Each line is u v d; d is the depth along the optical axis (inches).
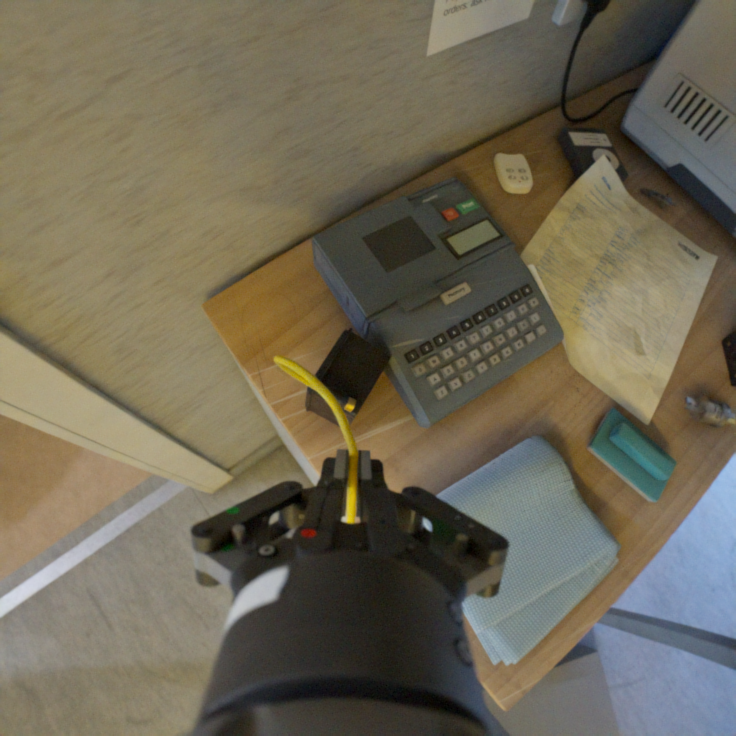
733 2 15.60
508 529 14.81
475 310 16.76
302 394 17.10
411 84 16.16
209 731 2.60
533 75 20.69
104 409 19.52
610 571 15.23
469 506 14.34
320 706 2.71
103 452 22.54
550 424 17.16
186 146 12.34
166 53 9.65
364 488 8.31
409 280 16.44
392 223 17.30
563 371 17.97
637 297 19.46
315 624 3.87
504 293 17.08
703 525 44.80
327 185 18.30
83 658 37.45
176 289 17.34
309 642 3.66
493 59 17.74
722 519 45.10
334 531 6.89
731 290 20.08
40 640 37.69
